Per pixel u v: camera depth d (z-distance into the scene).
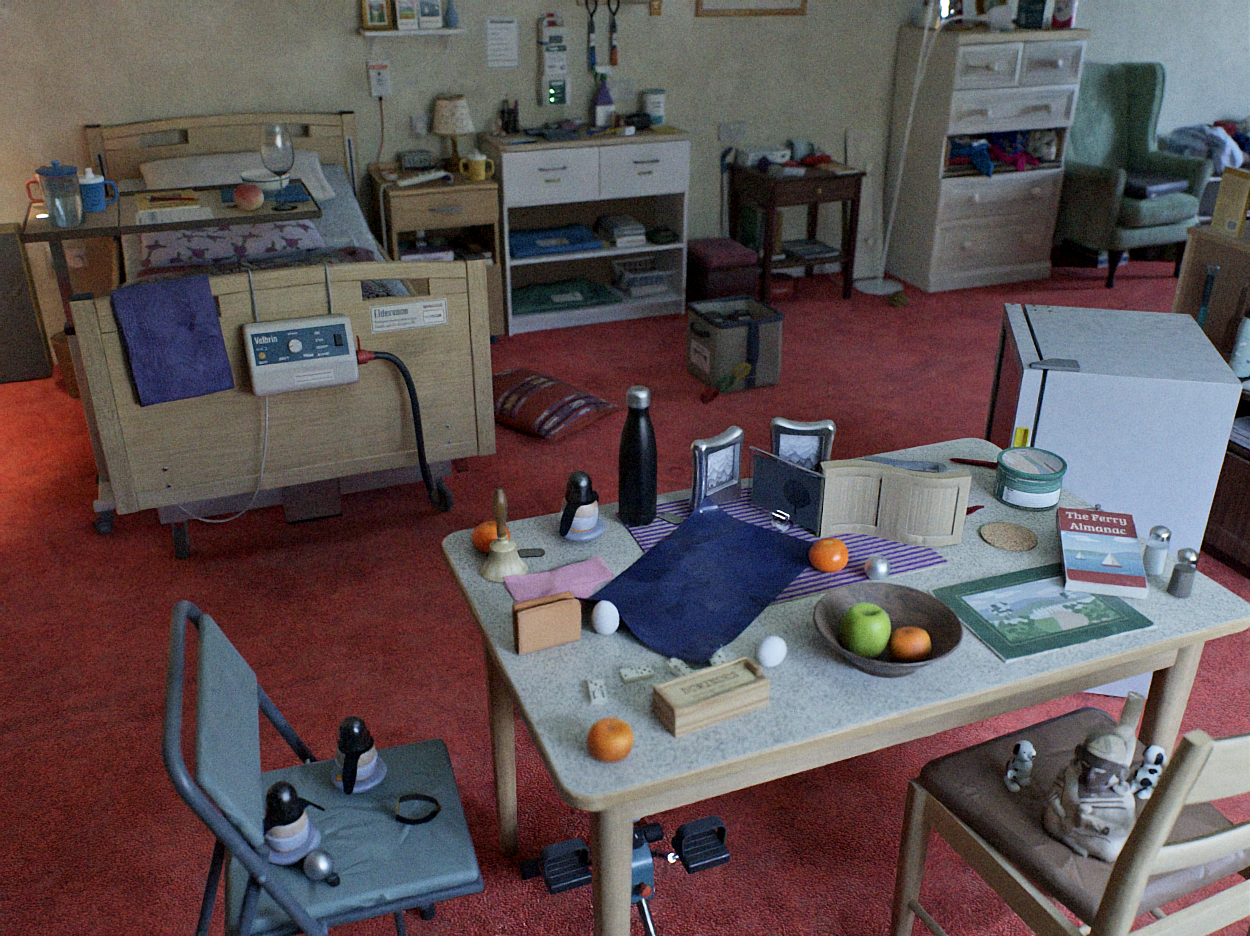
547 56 5.014
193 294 2.833
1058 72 5.563
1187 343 2.657
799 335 5.228
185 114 4.649
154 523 3.616
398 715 2.766
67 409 4.425
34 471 3.942
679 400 4.535
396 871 1.705
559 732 1.575
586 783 1.484
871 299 5.711
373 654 2.990
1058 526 2.011
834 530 2.064
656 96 5.205
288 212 3.357
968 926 2.202
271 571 3.359
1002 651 1.744
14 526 3.594
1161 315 2.838
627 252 5.251
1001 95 5.495
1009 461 2.175
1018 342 2.658
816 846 2.387
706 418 4.377
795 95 5.631
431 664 2.952
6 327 4.562
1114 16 6.138
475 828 2.429
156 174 4.365
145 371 2.861
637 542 2.045
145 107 4.584
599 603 1.767
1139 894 1.538
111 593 3.248
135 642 3.034
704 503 2.115
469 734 2.704
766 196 5.334
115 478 2.972
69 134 4.524
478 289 3.127
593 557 1.974
